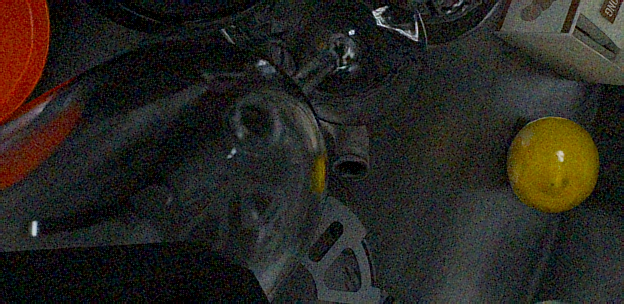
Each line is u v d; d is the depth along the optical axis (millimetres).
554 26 483
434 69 520
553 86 563
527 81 553
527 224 569
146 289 87
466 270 552
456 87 529
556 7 488
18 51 410
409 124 518
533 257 576
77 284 75
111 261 88
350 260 495
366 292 470
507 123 550
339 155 314
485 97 540
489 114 543
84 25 426
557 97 566
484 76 537
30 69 411
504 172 554
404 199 523
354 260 489
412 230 529
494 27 536
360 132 319
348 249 511
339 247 459
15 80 412
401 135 516
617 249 522
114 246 95
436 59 520
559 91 566
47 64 420
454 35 361
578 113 577
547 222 577
